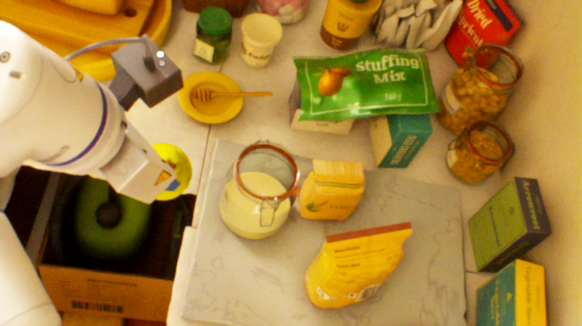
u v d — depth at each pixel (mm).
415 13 1194
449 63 1308
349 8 1141
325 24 1215
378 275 854
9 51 511
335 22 1185
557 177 995
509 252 989
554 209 987
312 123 1111
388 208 1061
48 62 541
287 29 1252
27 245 1652
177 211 1778
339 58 1063
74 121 575
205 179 1030
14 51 510
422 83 1013
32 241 1664
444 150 1180
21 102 511
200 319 891
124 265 1661
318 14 1295
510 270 936
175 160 802
